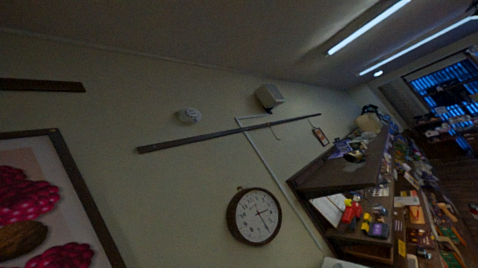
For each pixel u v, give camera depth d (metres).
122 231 0.421
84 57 0.577
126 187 0.470
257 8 0.718
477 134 2.753
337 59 1.666
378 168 0.742
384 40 1.618
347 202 0.876
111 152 0.489
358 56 1.805
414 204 1.242
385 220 0.784
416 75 3.383
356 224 0.830
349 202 0.874
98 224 0.386
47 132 0.410
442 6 1.343
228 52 0.940
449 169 2.903
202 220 0.550
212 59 0.950
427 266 0.790
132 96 0.613
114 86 0.591
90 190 0.423
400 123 3.716
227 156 0.747
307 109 1.662
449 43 2.830
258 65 1.210
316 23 0.969
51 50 0.525
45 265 0.323
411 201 1.289
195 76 0.881
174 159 0.594
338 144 1.354
